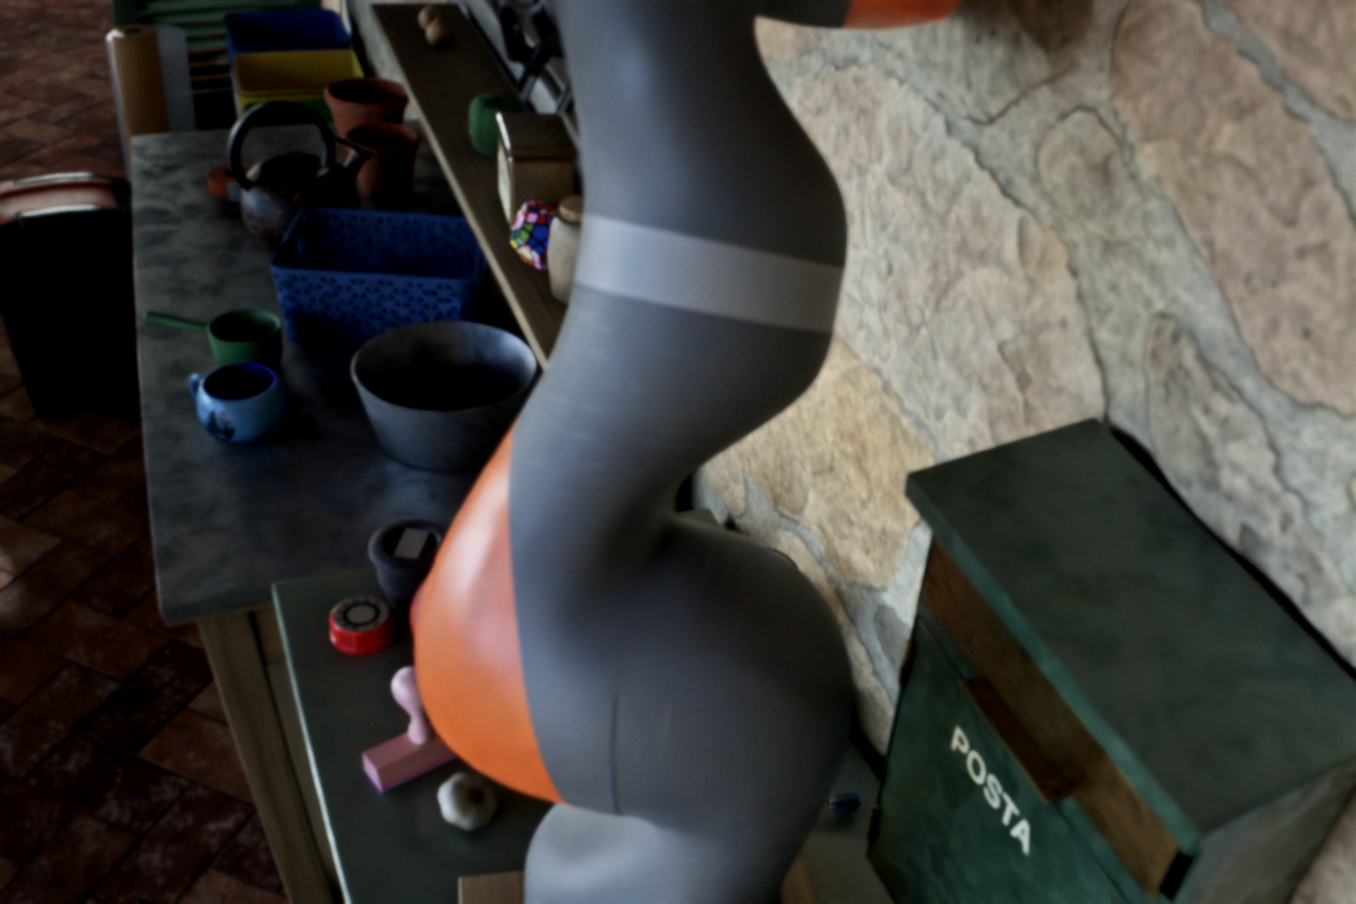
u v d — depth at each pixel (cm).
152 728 199.6
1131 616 64.2
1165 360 70.5
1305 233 59.6
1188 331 68.9
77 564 220.6
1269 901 69.6
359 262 163.4
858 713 118.4
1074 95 72.6
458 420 134.8
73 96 363.4
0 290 223.0
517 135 137.4
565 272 130.4
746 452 129.3
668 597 59.8
